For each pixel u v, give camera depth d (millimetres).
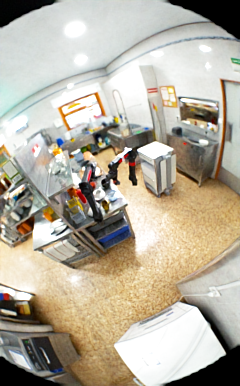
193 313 403
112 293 1321
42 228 1362
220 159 1724
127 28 672
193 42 496
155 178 1963
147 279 1344
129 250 1737
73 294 1400
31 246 2293
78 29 522
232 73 459
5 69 667
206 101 1320
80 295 1375
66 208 1312
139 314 1008
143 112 2665
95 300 1285
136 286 1316
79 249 1794
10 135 3347
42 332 749
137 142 3230
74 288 1475
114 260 1686
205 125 1716
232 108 946
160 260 1477
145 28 633
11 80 1138
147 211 2140
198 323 322
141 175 2889
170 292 1107
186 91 1527
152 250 1623
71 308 1223
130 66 2207
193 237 1519
